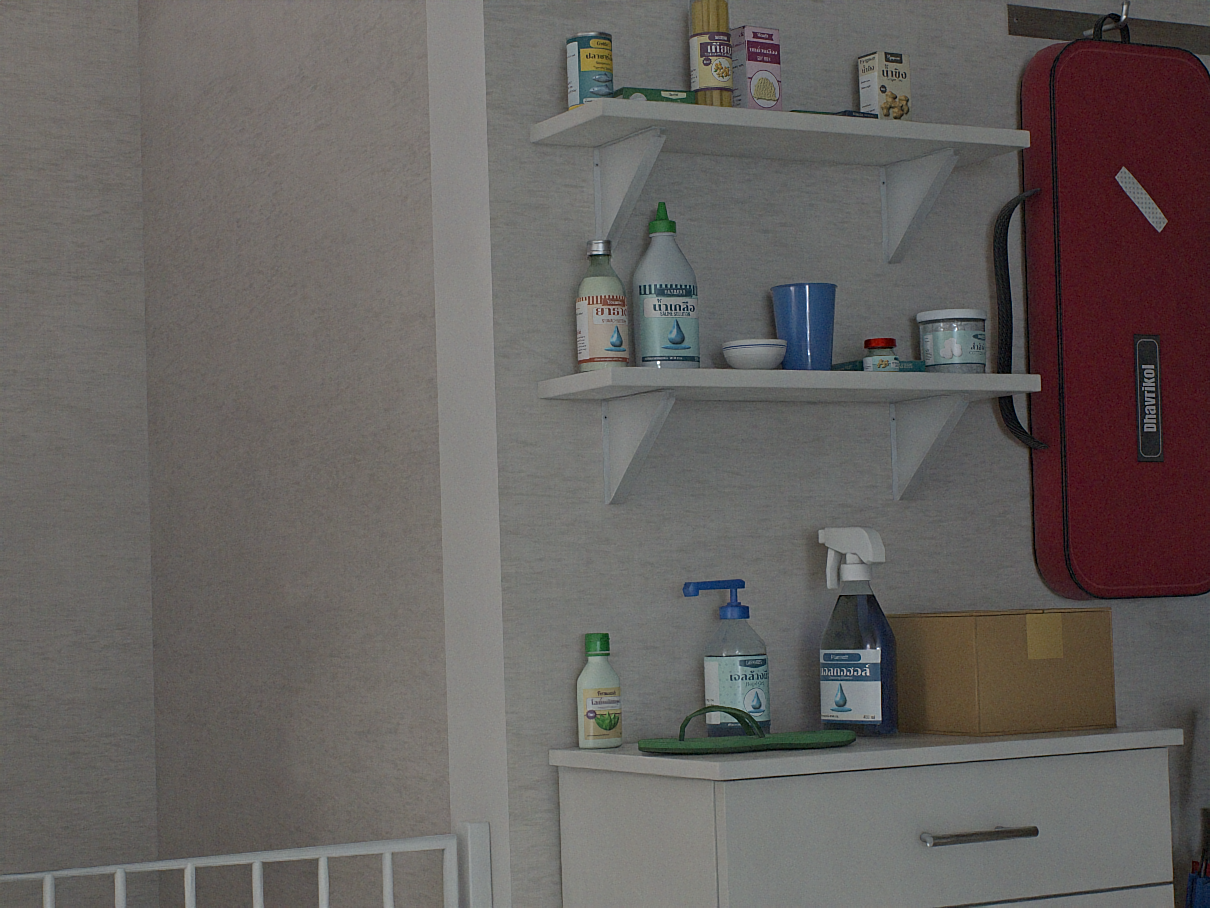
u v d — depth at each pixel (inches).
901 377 111.10
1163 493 122.37
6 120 147.22
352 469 122.65
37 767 145.57
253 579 134.61
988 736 106.23
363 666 121.51
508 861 107.73
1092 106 121.39
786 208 116.77
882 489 118.36
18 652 145.48
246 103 135.39
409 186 116.63
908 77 117.21
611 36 108.53
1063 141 120.48
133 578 149.13
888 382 110.74
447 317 113.01
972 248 121.91
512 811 107.81
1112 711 109.42
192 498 143.15
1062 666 108.35
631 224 112.65
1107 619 109.62
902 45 120.67
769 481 115.31
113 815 147.57
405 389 117.08
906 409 118.11
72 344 148.27
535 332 109.91
